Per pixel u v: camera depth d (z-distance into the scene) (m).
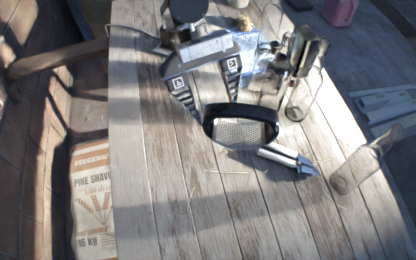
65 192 1.466
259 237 0.616
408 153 1.605
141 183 0.691
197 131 0.781
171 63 0.445
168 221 0.638
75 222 1.147
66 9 1.932
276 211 0.651
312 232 0.618
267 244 0.606
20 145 1.064
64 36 1.853
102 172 1.285
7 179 0.907
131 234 0.617
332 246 0.595
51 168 1.351
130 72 0.913
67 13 1.954
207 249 0.601
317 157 0.734
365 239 0.598
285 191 0.680
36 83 1.318
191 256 0.592
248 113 0.486
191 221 0.639
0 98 0.942
